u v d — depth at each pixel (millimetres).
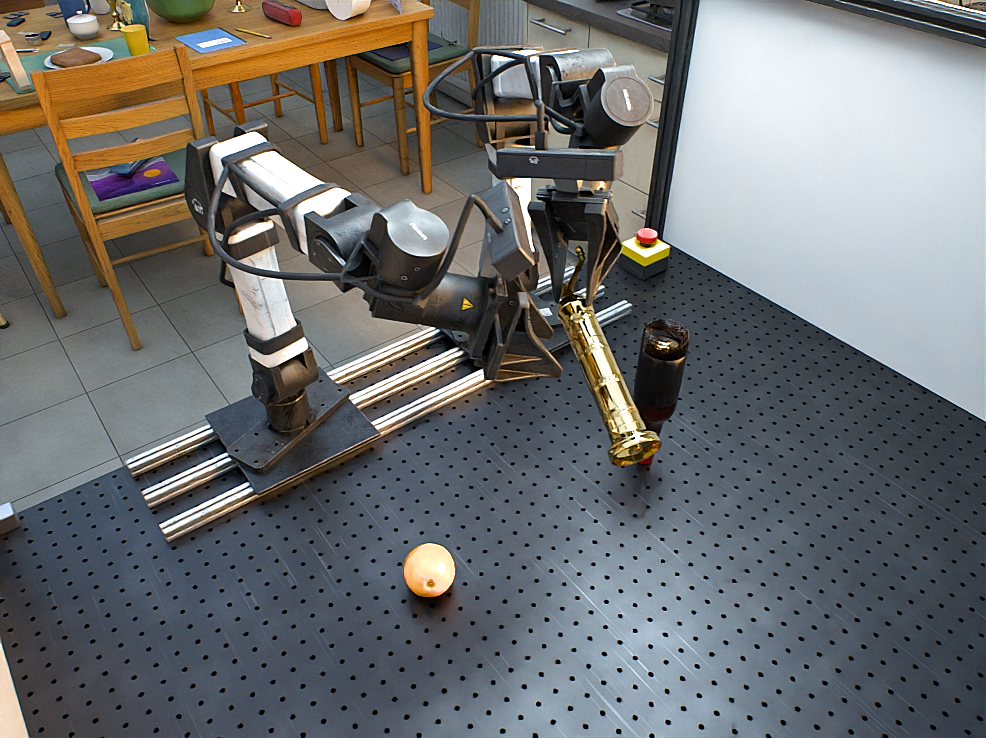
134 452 2201
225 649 932
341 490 1121
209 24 2758
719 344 1374
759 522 1074
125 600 984
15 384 2426
